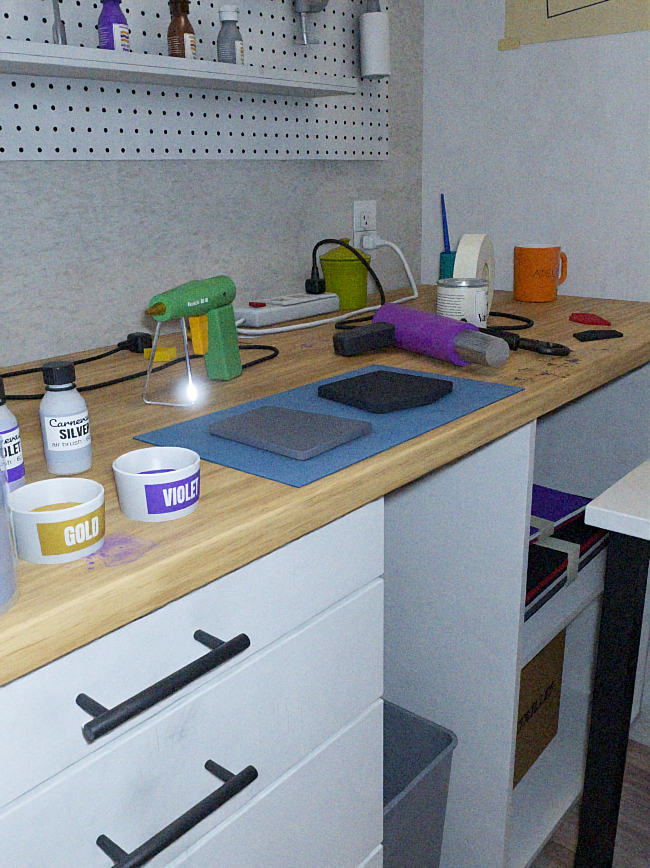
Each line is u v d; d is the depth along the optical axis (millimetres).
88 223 1100
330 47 1367
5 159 972
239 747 626
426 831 1100
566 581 1296
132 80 1058
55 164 1046
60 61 899
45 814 493
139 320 1194
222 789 568
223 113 1216
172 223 1208
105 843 524
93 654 501
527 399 834
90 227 1103
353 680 734
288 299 1309
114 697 520
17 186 1012
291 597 643
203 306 844
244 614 603
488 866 1185
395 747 1193
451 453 733
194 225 1241
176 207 1209
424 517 1106
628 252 1440
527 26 1455
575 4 1391
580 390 938
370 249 1547
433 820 1110
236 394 866
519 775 1412
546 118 1476
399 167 1610
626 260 1445
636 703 1593
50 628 435
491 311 1355
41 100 993
